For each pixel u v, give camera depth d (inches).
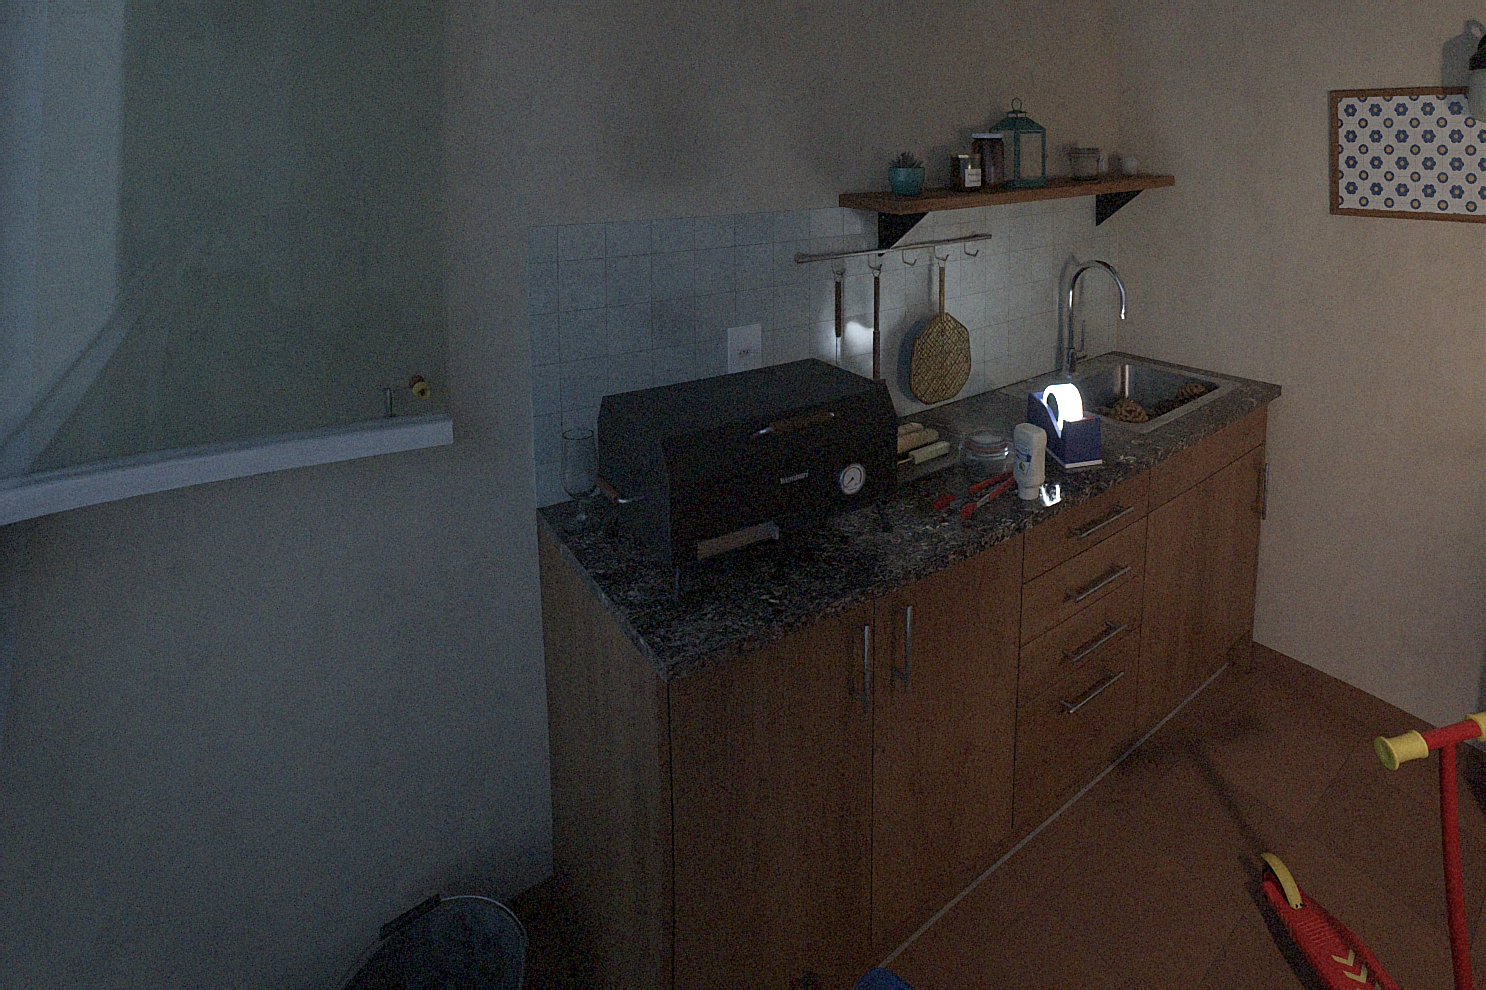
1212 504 80.24
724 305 71.02
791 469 52.70
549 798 58.69
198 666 45.98
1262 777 70.77
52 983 42.32
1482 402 70.99
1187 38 99.96
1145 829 65.77
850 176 80.37
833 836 49.39
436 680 54.44
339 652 50.77
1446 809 45.02
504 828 56.45
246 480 48.33
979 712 58.26
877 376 77.44
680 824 42.82
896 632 53.46
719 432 50.76
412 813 52.72
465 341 57.91
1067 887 60.55
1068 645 65.09
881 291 81.73
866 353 80.27
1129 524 70.99
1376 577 77.29
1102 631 68.13
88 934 43.02
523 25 61.82
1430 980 54.11
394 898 51.77
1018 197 81.71
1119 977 53.79
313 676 49.70
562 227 62.69
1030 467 62.43
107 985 43.51
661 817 42.15
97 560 43.42
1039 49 98.45
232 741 46.79
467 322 58.10
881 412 57.96
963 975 54.04
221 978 46.29
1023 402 86.49
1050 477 66.76
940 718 55.74
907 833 53.38
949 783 56.11
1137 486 71.51
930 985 53.42
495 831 56.04
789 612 47.14
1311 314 85.70
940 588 56.11
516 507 59.22
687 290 68.95
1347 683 78.47
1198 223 97.78
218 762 46.33
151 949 44.48
